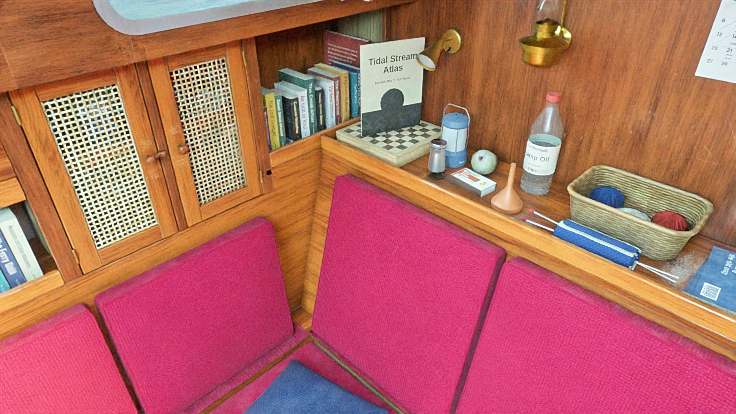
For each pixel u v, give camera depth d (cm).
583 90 125.1
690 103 109.5
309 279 176.6
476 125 152.6
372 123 154.6
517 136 143.9
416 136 155.6
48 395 114.5
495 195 130.4
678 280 105.1
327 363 161.5
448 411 135.0
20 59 83.0
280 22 116.5
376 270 142.7
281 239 162.3
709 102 106.9
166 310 130.4
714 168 111.3
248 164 140.8
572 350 106.7
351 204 146.5
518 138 143.9
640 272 107.3
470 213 124.2
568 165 136.2
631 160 123.6
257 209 149.8
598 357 103.2
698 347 94.1
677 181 117.9
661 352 95.4
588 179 125.2
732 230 113.7
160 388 136.9
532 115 137.9
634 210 115.1
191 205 132.4
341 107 164.0
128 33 93.1
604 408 103.6
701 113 108.8
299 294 180.2
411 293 135.0
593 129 127.2
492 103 145.5
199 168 130.6
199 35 103.6
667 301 96.8
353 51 166.0
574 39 121.7
